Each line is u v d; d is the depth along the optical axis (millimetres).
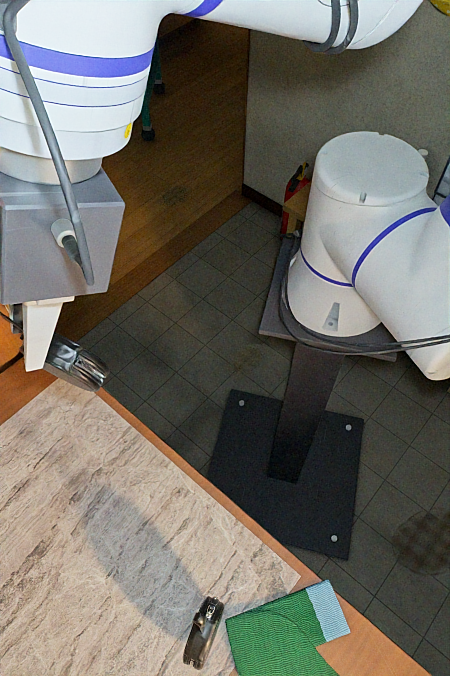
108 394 794
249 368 1940
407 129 1696
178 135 2732
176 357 1966
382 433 1799
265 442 1764
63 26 204
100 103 235
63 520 688
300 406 1246
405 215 673
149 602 634
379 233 679
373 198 681
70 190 199
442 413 1843
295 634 611
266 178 2300
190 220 2378
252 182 2381
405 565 1561
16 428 760
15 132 235
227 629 612
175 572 653
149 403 1857
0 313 364
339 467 1717
